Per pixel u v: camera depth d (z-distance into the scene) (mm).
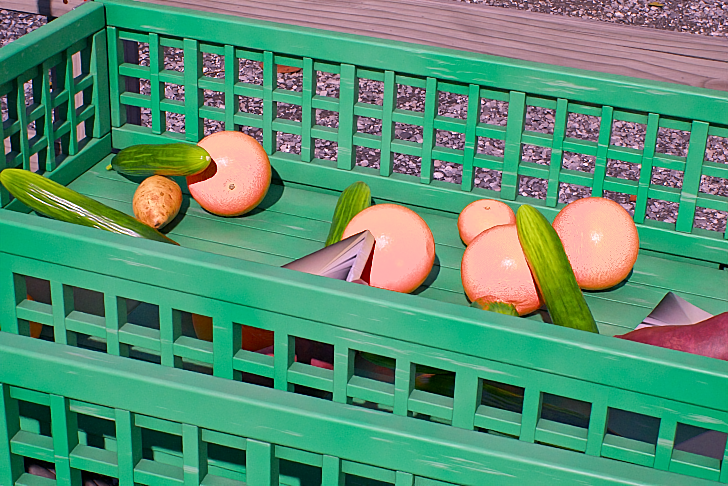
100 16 1639
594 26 1496
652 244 1532
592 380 983
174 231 1540
